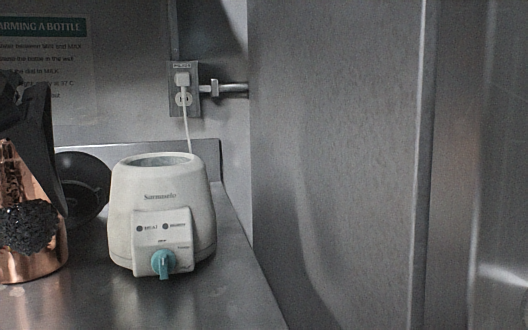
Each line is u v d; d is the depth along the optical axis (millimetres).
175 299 486
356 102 396
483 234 254
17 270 518
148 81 928
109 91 915
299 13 548
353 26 393
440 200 283
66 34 877
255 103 863
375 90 359
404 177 322
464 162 258
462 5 251
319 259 527
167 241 508
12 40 859
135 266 505
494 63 235
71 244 640
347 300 446
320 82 487
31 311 466
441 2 271
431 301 300
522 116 245
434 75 297
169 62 885
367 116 376
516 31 235
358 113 394
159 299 486
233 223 713
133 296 493
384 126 347
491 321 267
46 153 336
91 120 917
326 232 497
